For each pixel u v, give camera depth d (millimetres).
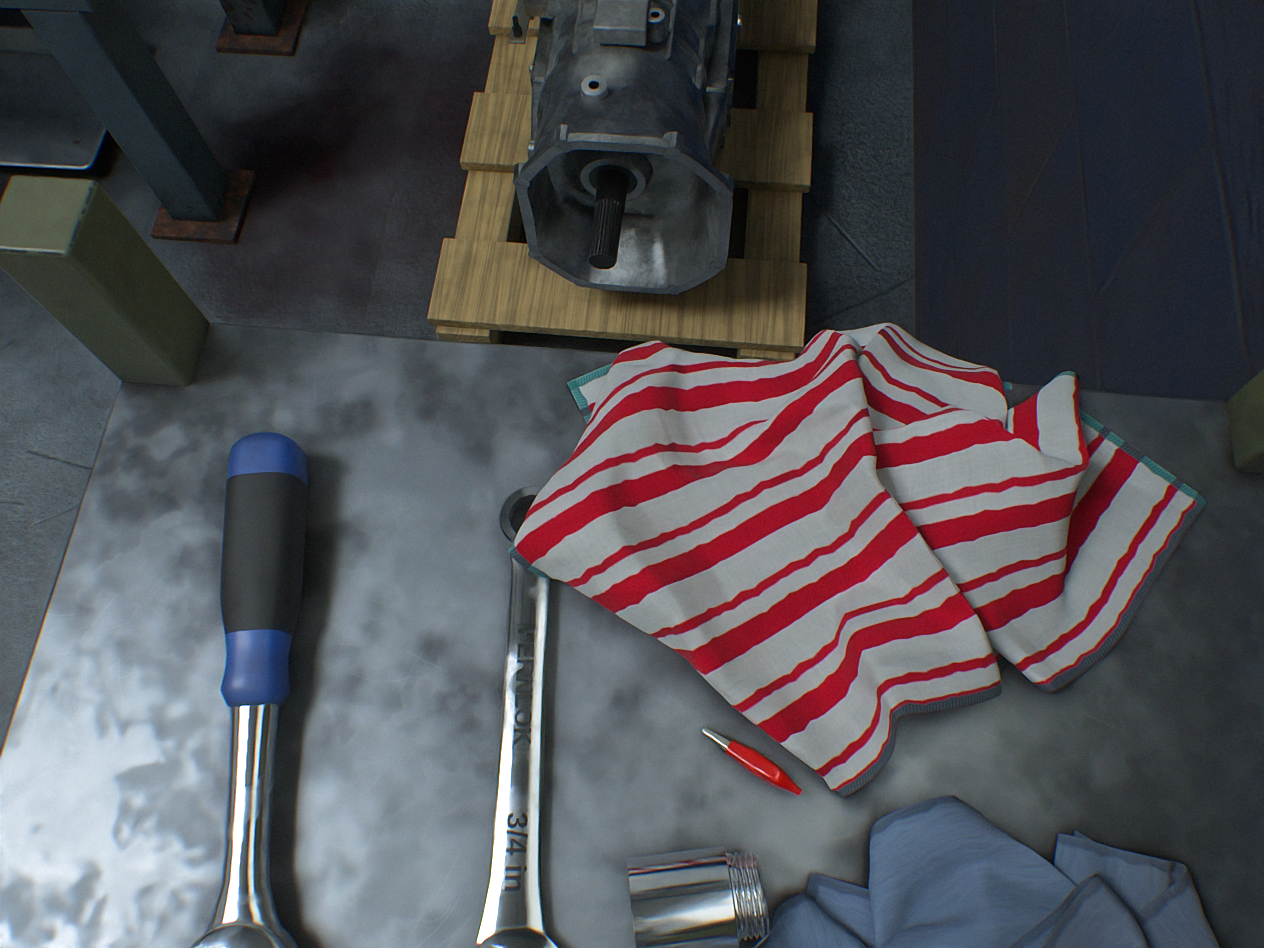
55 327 1591
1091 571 478
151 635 477
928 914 420
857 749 443
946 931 403
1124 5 818
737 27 1475
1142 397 514
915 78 1726
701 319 1450
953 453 465
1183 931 409
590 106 1169
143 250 473
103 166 1710
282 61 1794
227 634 450
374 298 1596
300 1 1833
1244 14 622
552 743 454
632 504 473
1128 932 402
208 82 1779
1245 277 598
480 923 420
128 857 438
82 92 1380
